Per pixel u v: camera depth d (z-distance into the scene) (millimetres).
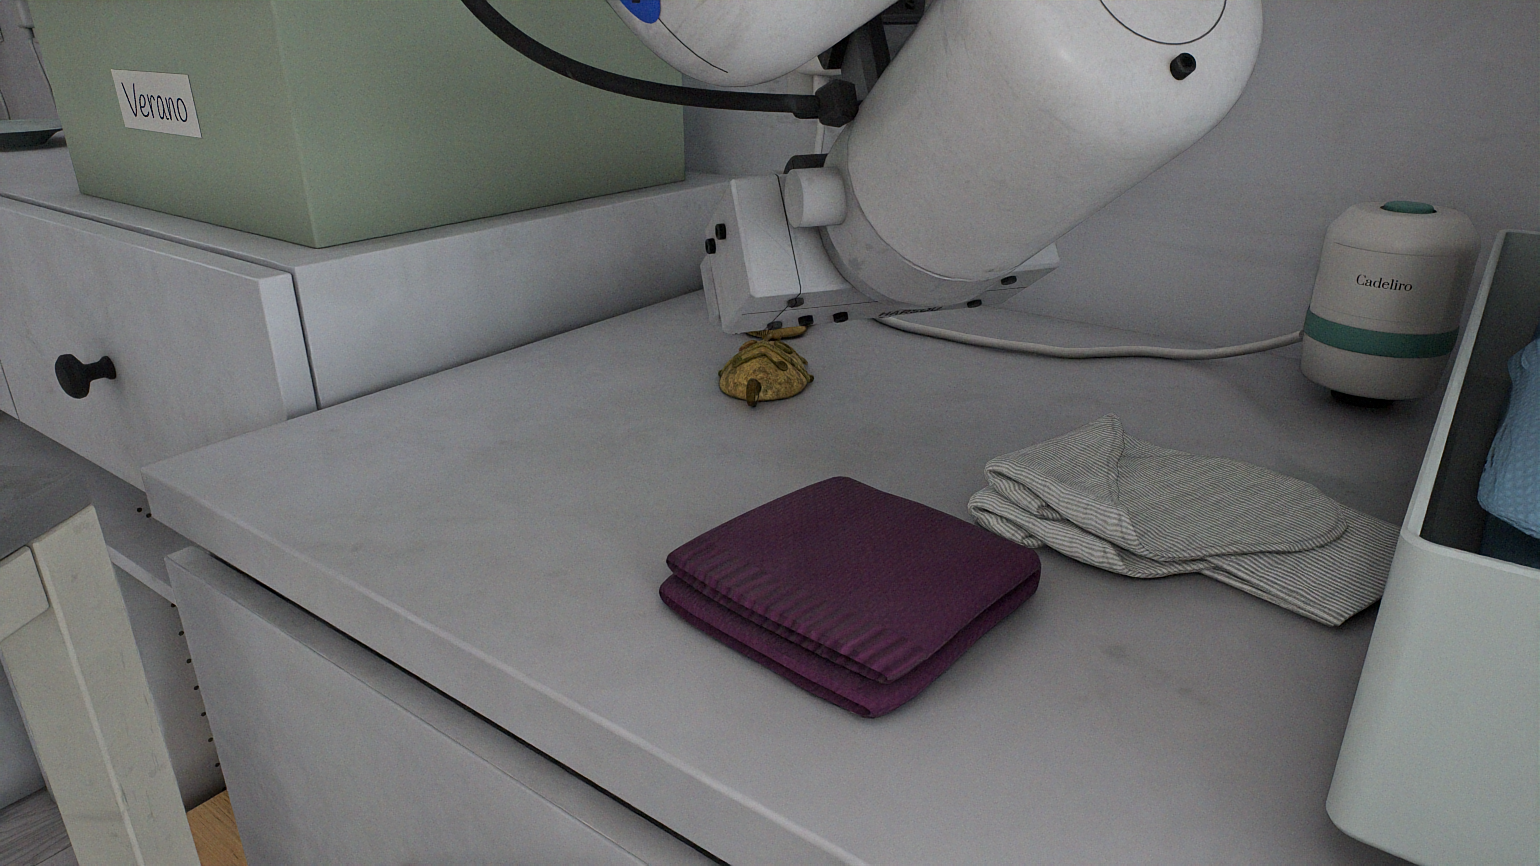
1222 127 588
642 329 646
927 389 541
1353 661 313
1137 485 405
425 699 369
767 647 306
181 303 558
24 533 368
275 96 523
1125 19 219
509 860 350
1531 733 179
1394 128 539
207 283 531
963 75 239
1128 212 636
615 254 691
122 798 423
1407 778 194
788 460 455
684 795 273
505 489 427
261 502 416
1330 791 209
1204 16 225
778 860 257
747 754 274
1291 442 473
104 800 422
